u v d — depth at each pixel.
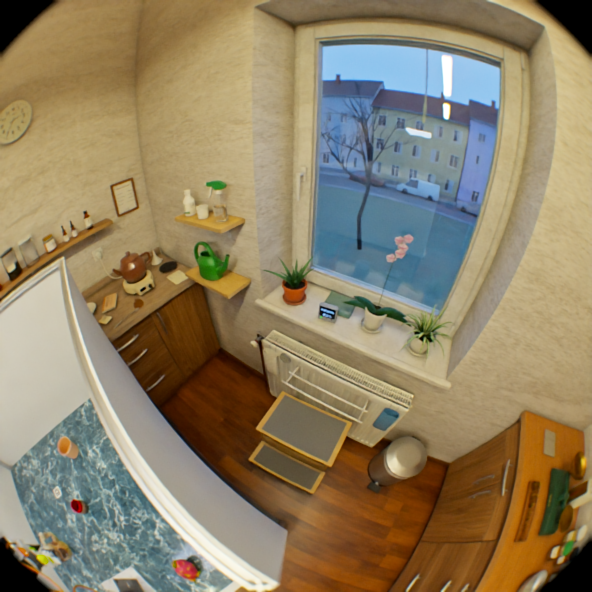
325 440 1.021
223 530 0.175
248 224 1.032
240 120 0.743
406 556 0.703
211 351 1.871
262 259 1.142
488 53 0.280
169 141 1.006
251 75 0.600
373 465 1.178
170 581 0.280
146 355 1.292
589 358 0.366
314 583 0.626
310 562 0.757
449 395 0.892
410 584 0.400
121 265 1.182
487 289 0.740
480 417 0.835
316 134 0.891
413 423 1.139
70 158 0.796
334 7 0.383
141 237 1.518
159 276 1.437
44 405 0.593
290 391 1.398
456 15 0.206
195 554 0.410
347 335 1.077
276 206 1.074
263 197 0.971
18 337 0.466
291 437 1.034
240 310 1.472
